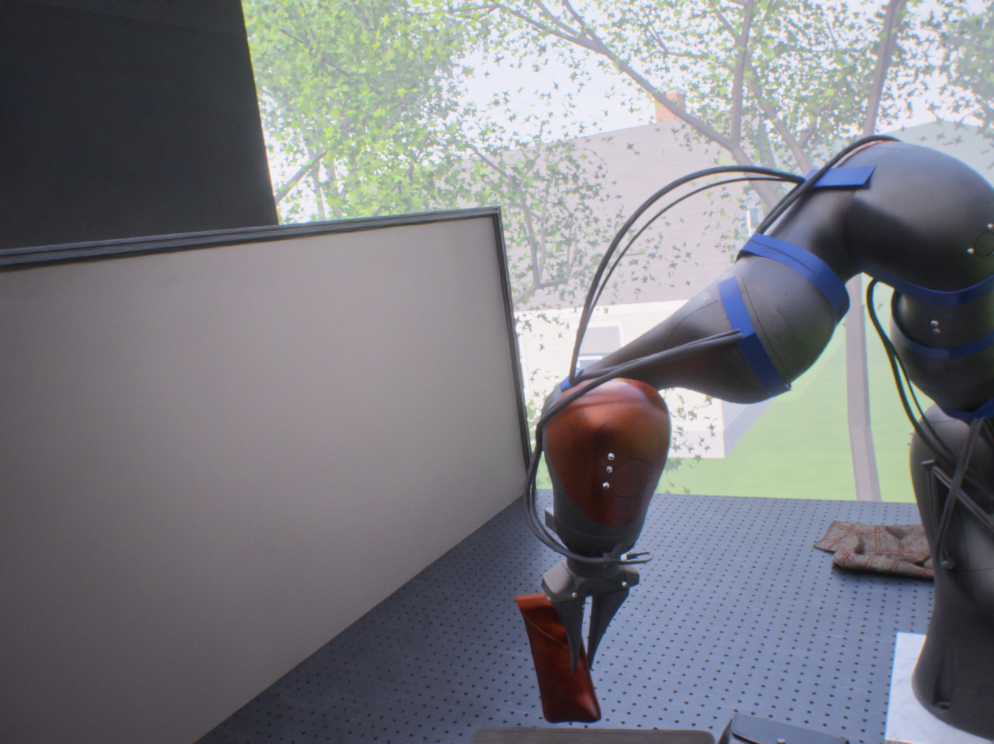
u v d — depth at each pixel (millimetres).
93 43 2299
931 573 1528
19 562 1091
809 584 1586
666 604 1586
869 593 1521
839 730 1147
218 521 1391
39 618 1113
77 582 1163
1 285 1083
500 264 2271
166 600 1294
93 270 1202
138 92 2422
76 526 1165
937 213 776
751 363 821
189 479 1341
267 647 1478
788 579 1618
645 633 1488
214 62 2668
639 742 1177
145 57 2444
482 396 2174
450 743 1241
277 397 1521
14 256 1084
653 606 1585
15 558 1087
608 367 885
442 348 2014
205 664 1356
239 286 1449
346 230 1710
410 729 1291
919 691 1157
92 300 1199
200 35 2621
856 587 1547
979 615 1068
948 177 783
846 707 1198
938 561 999
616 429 815
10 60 2096
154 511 1280
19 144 2113
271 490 1500
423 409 1934
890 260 827
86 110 2277
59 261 1156
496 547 1987
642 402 825
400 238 1876
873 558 1585
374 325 1782
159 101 2484
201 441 1365
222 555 1396
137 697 1241
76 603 1161
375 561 1758
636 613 1567
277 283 1531
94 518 1190
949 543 1095
